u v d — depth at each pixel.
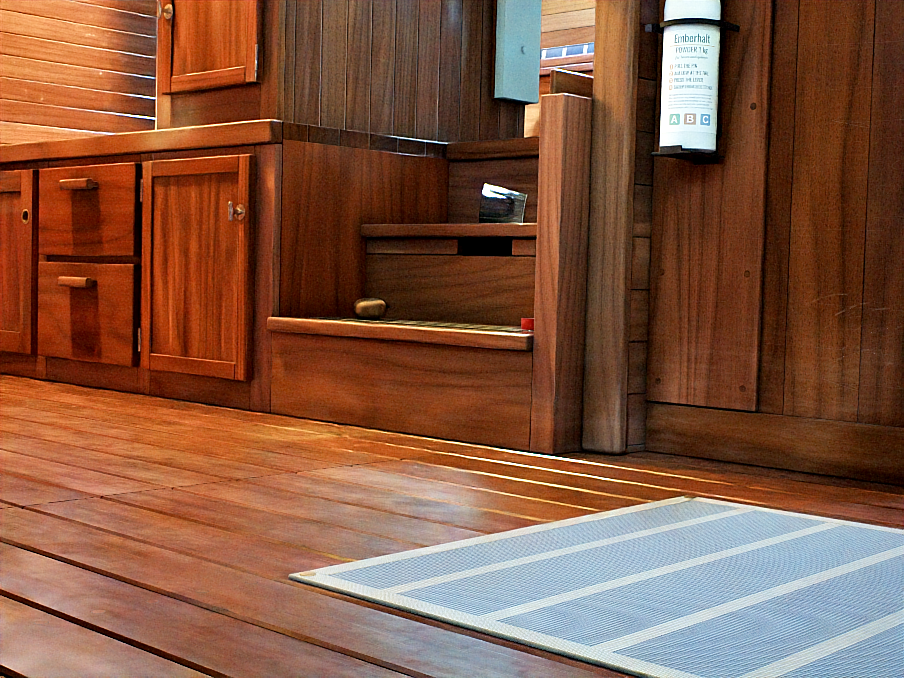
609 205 2.124
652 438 2.190
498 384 2.199
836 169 1.962
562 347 2.125
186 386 2.817
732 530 1.506
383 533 1.455
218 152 2.722
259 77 2.639
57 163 3.167
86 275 3.048
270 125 2.586
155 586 1.186
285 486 1.750
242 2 2.665
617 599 1.170
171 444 2.129
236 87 2.709
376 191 2.807
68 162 3.132
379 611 1.120
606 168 2.127
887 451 1.907
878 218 1.917
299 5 2.649
